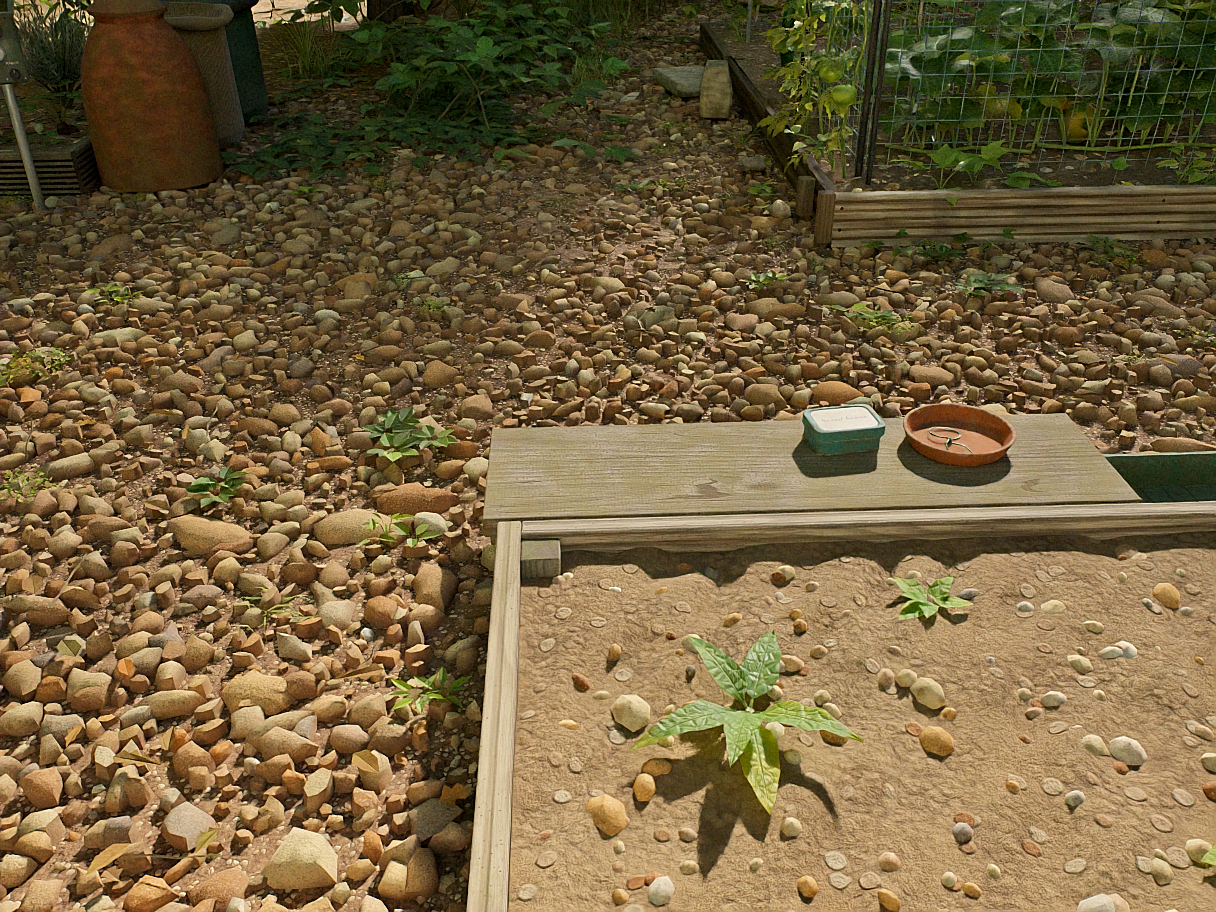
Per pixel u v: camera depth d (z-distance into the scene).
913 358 1.960
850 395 1.822
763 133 3.254
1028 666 1.106
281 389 1.855
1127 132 2.962
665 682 1.093
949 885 0.897
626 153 3.067
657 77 3.933
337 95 3.790
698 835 0.942
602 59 4.109
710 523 1.285
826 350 1.987
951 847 0.931
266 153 3.087
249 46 3.377
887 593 1.226
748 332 2.071
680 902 0.880
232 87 3.162
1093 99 2.755
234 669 1.260
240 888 0.993
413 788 1.081
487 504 1.348
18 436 1.706
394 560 1.444
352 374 1.915
